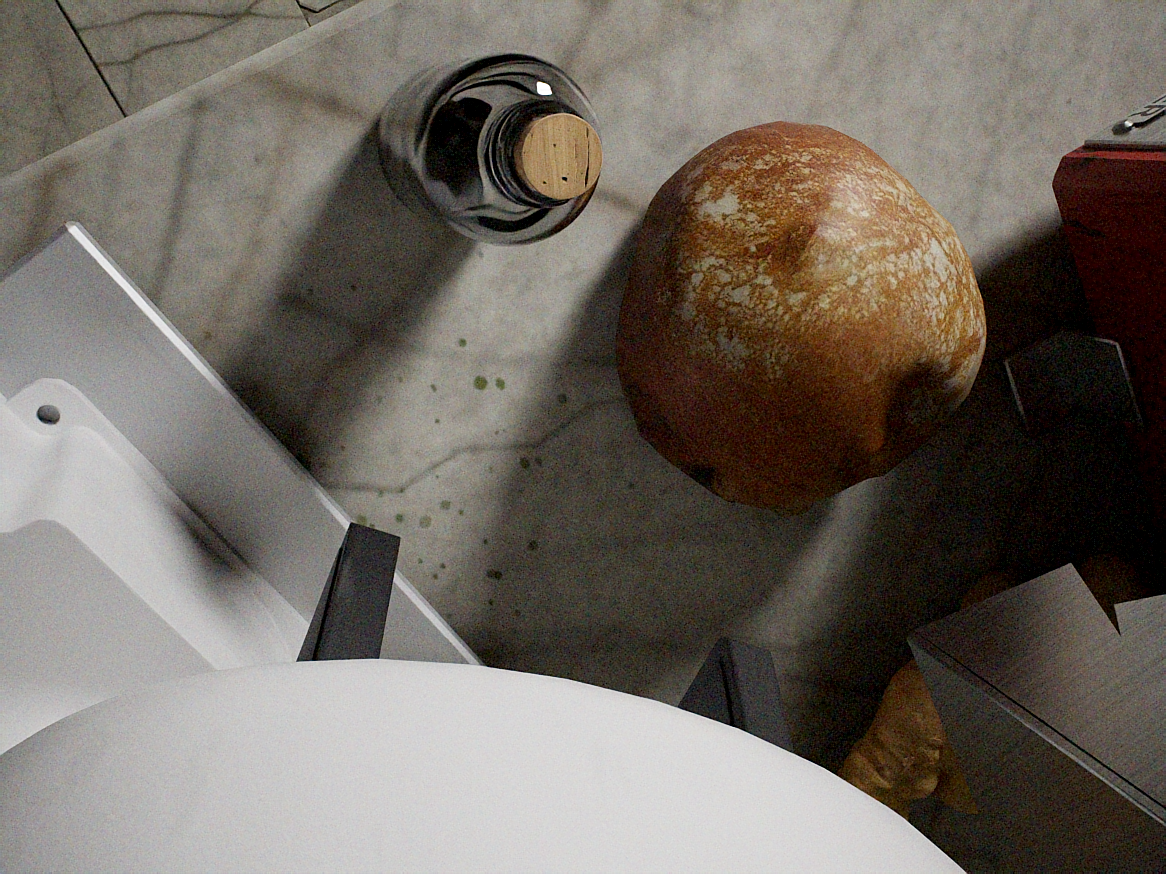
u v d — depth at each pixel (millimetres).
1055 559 401
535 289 322
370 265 307
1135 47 363
